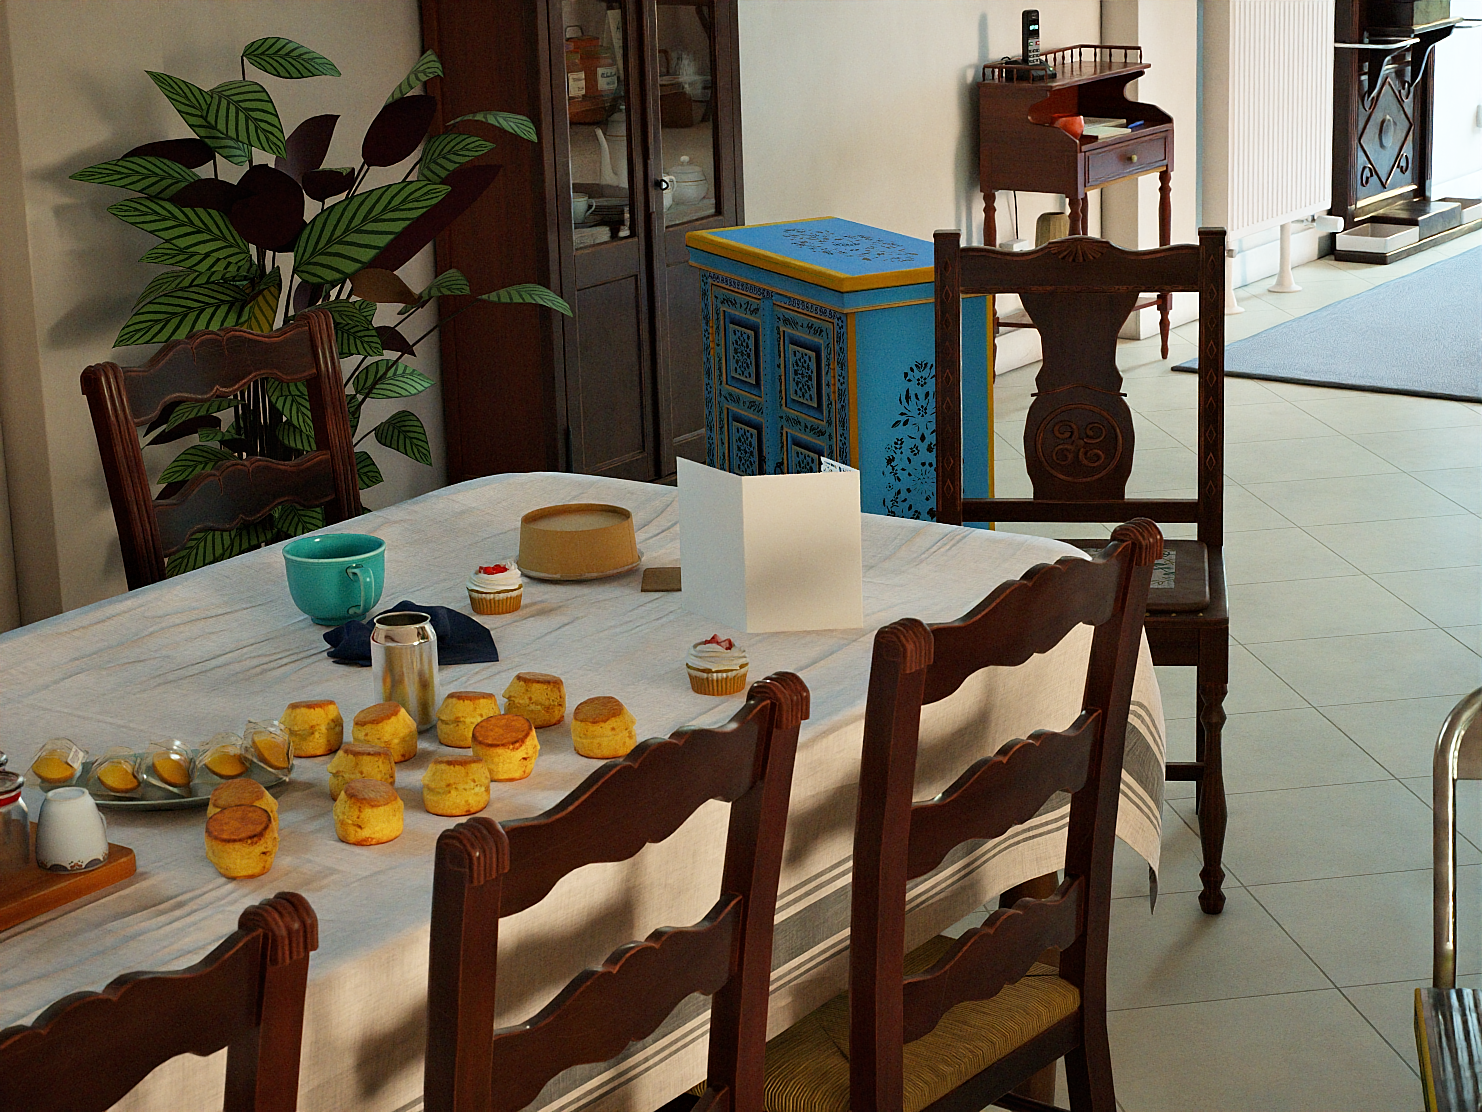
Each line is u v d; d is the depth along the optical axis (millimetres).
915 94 7878
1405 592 6206
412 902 2629
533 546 3641
